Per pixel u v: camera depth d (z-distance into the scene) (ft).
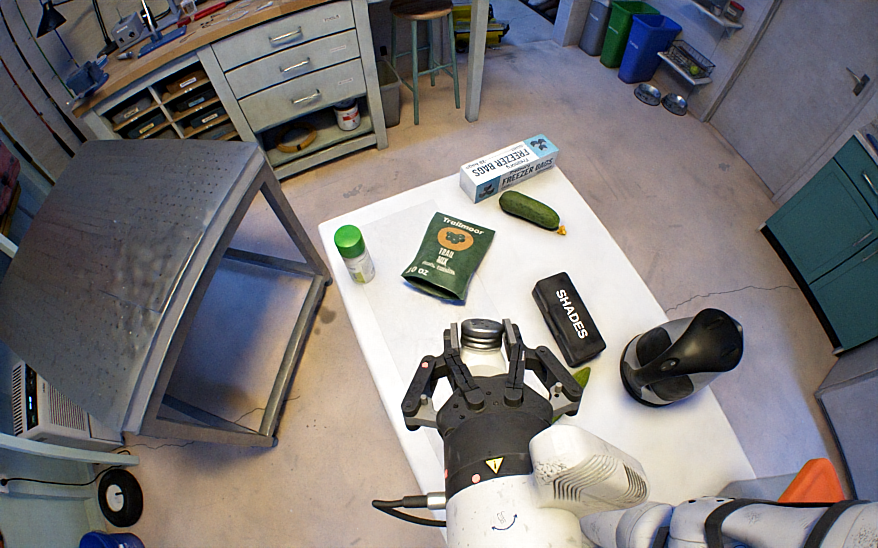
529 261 2.432
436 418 0.793
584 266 2.428
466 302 2.293
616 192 5.858
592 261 2.447
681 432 1.961
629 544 1.189
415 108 6.008
